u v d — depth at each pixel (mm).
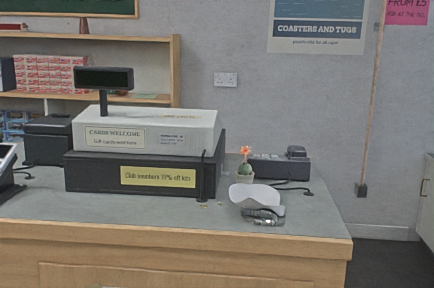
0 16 2780
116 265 1027
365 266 2597
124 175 1132
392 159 2803
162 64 2757
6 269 1057
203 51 2725
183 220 1000
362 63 2662
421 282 2444
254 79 2743
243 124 2826
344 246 923
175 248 1002
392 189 2855
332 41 2642
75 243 1021
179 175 1119
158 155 1151
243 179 1170
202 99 2806
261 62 2712
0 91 2676
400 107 2712
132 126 1137
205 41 2708
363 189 2784
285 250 937
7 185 1141
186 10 2669
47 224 972
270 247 939
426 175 2774
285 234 947
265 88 2752
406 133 2751
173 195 1135
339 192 2892
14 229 982
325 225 996
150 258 1015
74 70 1146
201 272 1013
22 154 1481
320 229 975
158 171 1121
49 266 1034
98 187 1148
